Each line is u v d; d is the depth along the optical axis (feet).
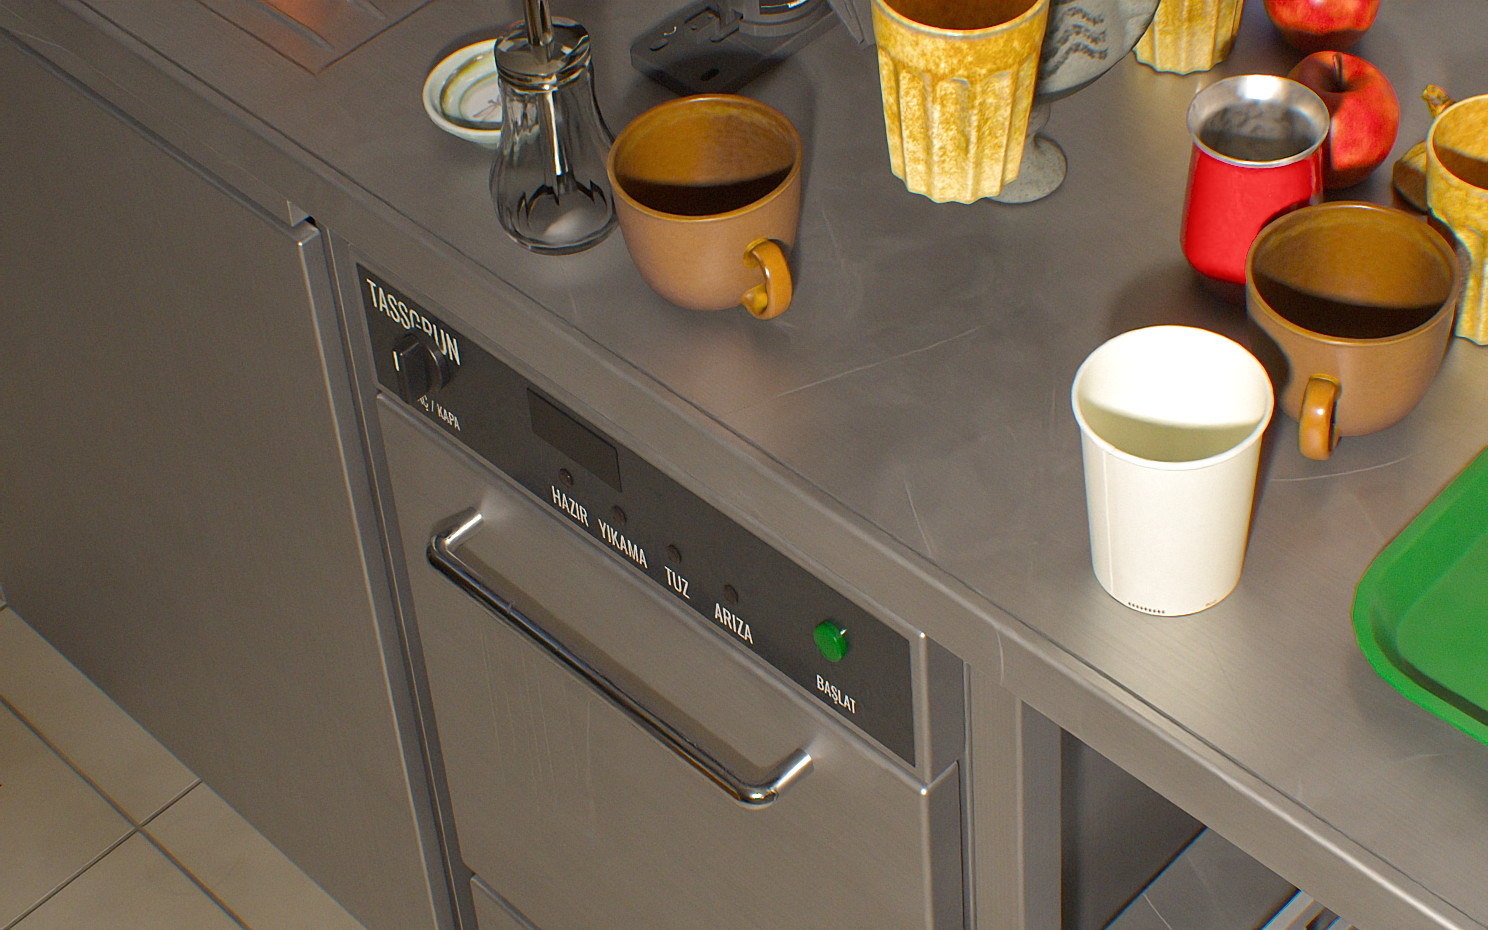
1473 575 4.620
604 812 6.279
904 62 4.378
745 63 5.783
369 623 6.652
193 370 6.716
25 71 6.613
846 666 5.212
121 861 8.472
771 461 4.977
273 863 8.417
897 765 5.268
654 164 5.337
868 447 4.982
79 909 8.353
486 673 6.394
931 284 5.287
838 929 5.717
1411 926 4.210
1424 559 4.611
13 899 8.401
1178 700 4.500
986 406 5.033
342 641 6.827
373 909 7.549
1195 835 6.137
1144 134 5.562
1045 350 5.128
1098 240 5.339
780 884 5.813
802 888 5.749
